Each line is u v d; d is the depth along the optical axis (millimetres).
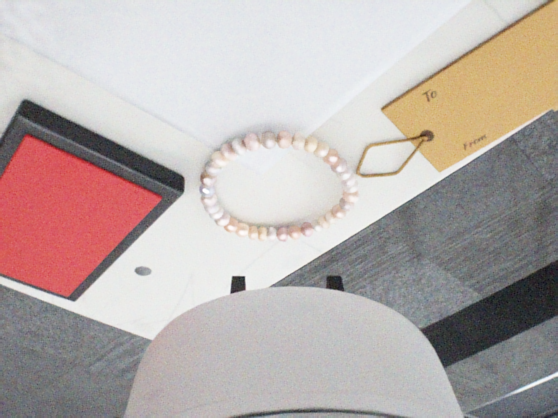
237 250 274
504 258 1945
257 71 192
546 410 3571
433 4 176
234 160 225
